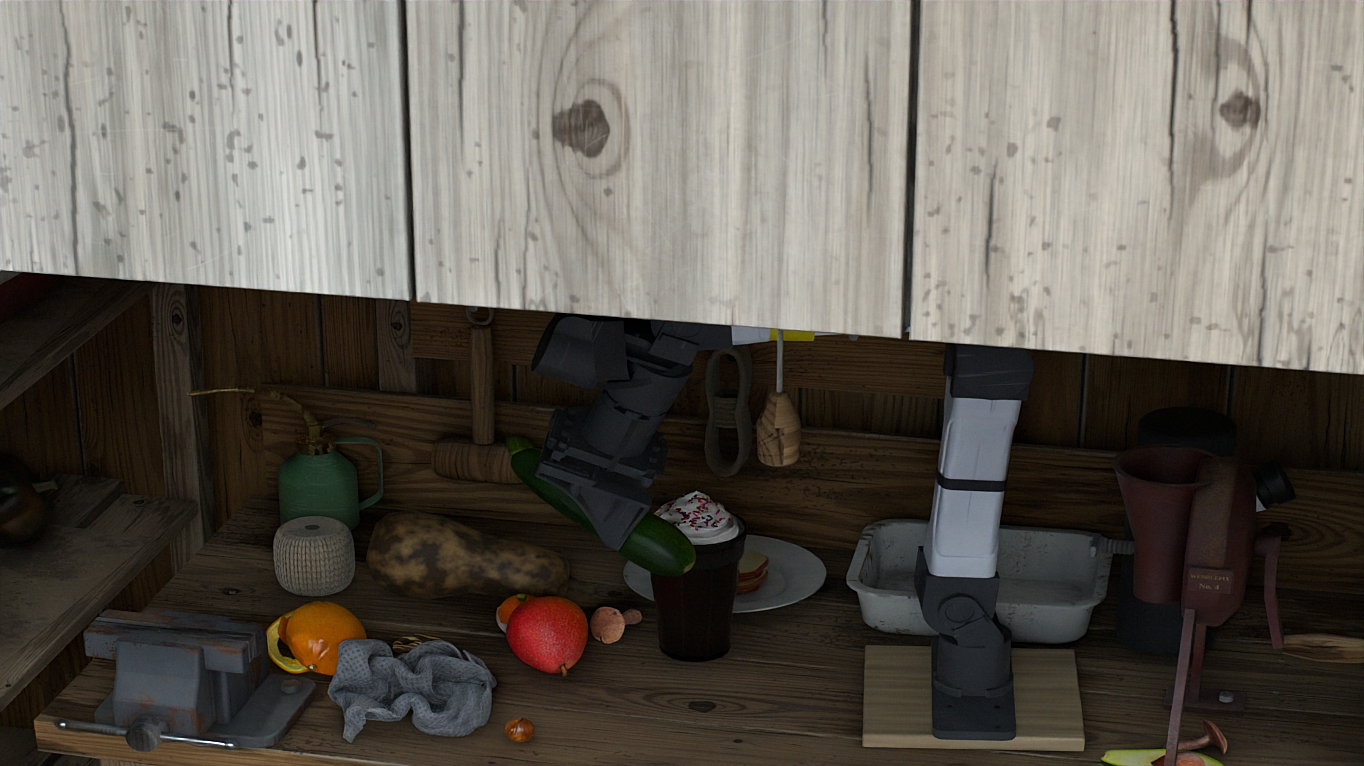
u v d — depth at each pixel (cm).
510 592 294.5
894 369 298.5
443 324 307.5
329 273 92.4
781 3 85.4
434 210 90.6
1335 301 85.5
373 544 294.1
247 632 264.8
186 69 90.5
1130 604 284.8
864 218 87.7
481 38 87.9
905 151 86.6
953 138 86.0
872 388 300.0
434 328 307.9
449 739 270.3
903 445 301.9
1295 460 301.5
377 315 310.3
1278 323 86.2
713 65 86.7
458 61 88.4
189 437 316.7
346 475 310.5
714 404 299.3
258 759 269.2
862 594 289.3
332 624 281.2
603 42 87.1
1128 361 300.9
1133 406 302.9
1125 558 284.4
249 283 93.2
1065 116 85.0
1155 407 302.4
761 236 88.7
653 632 291.2
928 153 86.4
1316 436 299.8
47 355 279.5
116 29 90.4
